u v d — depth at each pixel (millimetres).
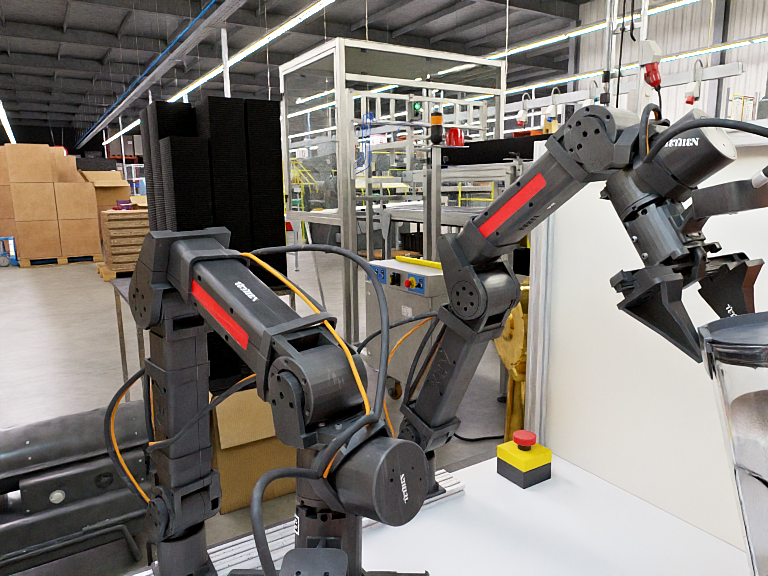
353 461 416
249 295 516
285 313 507
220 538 1977
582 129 578
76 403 3241
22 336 4741
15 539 1642
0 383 3594
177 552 689
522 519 866
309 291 6604
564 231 996
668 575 739
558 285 1021
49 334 4795
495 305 725
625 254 896
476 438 2699
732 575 737
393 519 405
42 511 1694
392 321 2913
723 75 4725
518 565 762
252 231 2686
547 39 10904
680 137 513
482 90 3928
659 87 3103
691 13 14522
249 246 2674
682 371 835
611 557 776
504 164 3332
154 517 669
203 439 667
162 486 673
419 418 844
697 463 830
